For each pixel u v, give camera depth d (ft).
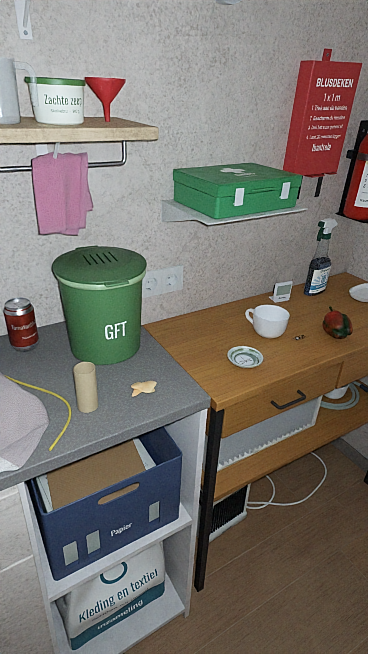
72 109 2.513
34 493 2.876
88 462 3.608
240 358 3.673
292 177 3.446
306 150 4.063
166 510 3.434
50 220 2.849
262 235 4.517
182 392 2.935
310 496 5.772
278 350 3.858
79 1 2.739
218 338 3.999
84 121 2.768
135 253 3.187
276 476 6.034
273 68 3.668
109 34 2.906
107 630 4.154
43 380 2.997
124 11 2.892
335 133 4.155
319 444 4.613
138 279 2.923
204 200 3.273
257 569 4.896
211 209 3.224
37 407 2.591
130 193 3.506
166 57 3.165
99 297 2.839
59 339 3.467
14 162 2.957
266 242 4.597
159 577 4.193
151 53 3.098
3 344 3.375
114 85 2.651
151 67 3.141
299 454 4.474
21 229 3.187
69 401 2.814
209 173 3.430
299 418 4.656
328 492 5.842
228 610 4.520
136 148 3.358
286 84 3.809
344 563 5.007
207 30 3.233
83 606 3.796
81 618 3.792
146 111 3.267
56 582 3.138
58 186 2.801
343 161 4.633
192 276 4.273
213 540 5.171
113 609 3.998
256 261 4.653
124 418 2.691
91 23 2.824
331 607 4.596
